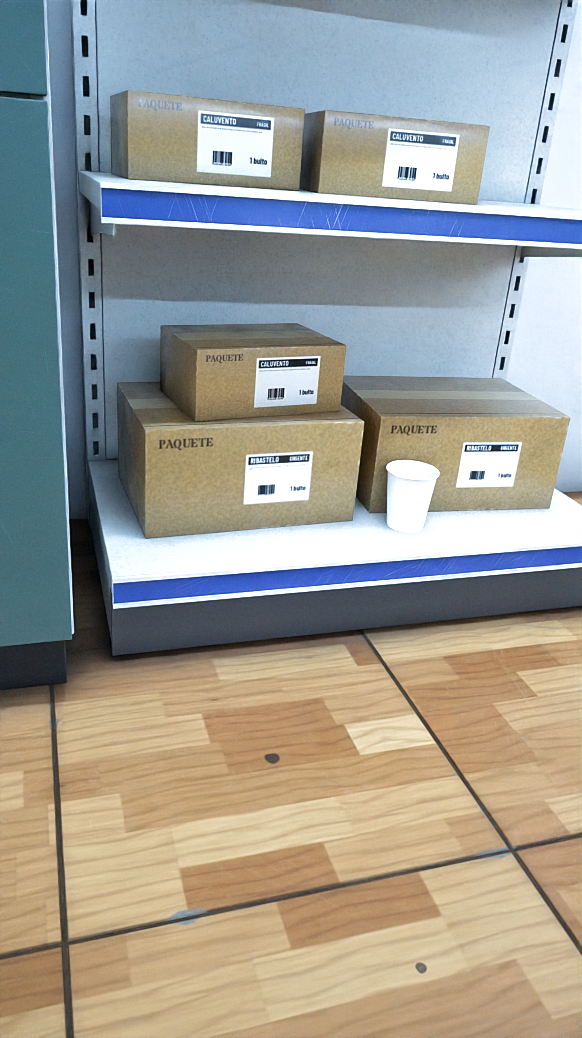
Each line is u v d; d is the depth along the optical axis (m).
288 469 1.132
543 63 1.306
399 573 1.121
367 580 1.108
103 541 1.105
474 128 1.056
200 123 0.990
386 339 1.429
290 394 1.131
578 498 1.757
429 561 1.129
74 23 1.092
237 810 0.841
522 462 1.265
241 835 0.810
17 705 0.970
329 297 1.364
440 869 0.790
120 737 0.931
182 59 1.149
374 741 0.959
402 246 1.365
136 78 1.142
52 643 0.986
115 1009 0.637
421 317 1.431
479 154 1.071
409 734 0.976
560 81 1.326
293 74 1.201
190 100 0.976
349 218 0.940
